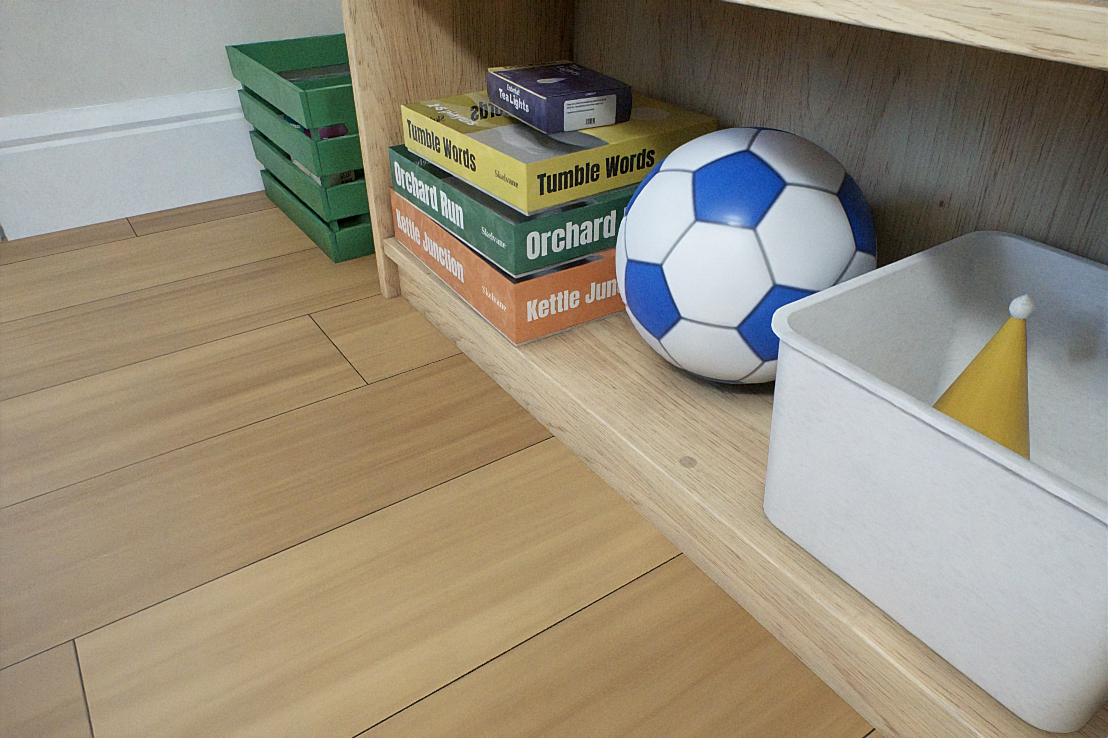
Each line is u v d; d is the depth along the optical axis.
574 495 0.708
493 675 0.552
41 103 1.130
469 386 0.852
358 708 0.530
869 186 0.707
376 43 0.859
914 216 0.680
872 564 0.483
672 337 0.626
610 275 0.779
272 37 1.264
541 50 0.979
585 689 0.543
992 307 0.615
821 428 0.478
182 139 1.241
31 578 0.625
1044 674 0.405
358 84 0.869
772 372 0.632
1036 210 0.594
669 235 0.595
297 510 0.690
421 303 0.974
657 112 0.819
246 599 0.608
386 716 0.525
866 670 0.508
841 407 0.457
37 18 1.084
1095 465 0.583
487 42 0.933
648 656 0.566
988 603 0.419
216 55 1.230
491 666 0.558
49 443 0.768
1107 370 0.559
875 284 0.533
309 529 0.671
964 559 0.422
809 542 0.526
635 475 0.673
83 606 0.601
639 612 0.598
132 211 1.248
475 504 0.697
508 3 0.925
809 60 0.718
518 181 0.700
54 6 1.088
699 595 0.612
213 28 1.211
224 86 1.257
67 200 1.189
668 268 0.598
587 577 0.627
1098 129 0.543
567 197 0.726
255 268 1.094
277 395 0.837
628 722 0.522
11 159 1.126
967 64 0.603
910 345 0.598
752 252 0.568
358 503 0.698
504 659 0.563
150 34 1.167
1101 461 0.579
